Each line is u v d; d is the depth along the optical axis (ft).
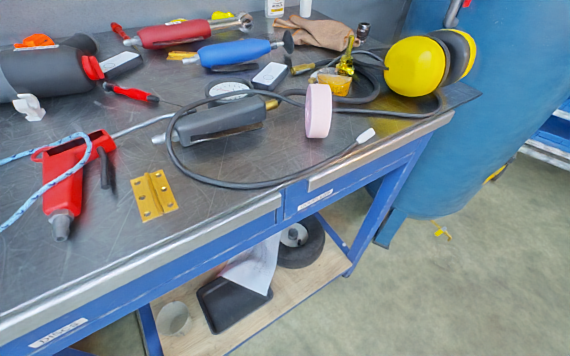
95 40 1.545
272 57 1.715
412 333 3.300
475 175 2.796
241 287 3.051
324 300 3.510
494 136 2.381
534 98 2.085
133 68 1.517
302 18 2.120
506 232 4.401
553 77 1.951
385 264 3.901
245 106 1.133
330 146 1.144
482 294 3.678
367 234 2.779
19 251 0.757
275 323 3.293
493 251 4.145
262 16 2.250
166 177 0.975
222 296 2.973
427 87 1.302
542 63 1.880
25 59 1.119
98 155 1.014
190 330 2.739
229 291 3.014
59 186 0.833
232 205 0.906
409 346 3.203
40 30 1.675
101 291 0.778
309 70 1.570
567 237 4.399
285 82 1.502
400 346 3.197
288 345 3.142
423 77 1.270
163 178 0.965
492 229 4.426
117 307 1.079
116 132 1.130
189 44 1.782
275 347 3.121
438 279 3.790
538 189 5.117
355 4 2.896
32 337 0.903
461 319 3.442
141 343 3.076
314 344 3.163
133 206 0.881
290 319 3.333
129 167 0.998
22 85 1.142
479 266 3.961
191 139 1.041
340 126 1.247
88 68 1.233
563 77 1.962
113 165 1.001
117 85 1.298
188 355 2.594
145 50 1.684
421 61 1.241
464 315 3.478
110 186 0.932
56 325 0.932
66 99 1.275
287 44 1.652
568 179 5.354
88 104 1.257
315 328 3.279
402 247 4.107
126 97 1.314
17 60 1.111
